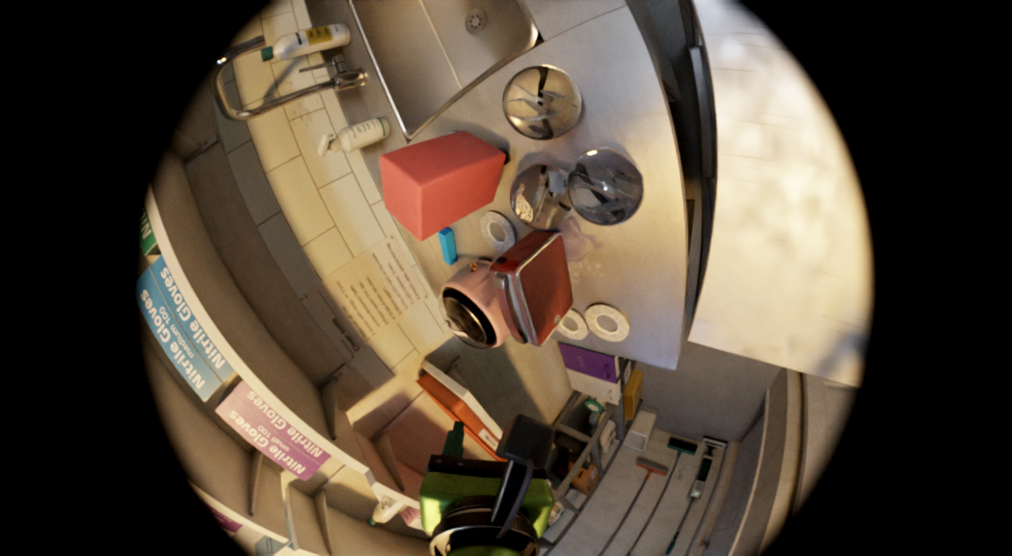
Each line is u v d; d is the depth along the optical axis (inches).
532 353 42.23
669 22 17.01
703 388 52.09
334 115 16.78
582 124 9.27
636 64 6.11
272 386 10.34
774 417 27.60
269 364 11.81
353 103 17.52
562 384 51.44
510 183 14.19
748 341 8.04
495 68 9.68
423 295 26.54
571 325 18.55
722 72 3.80
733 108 4.31
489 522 3.84
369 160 20.14
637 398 66.21
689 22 9.76
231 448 10.27
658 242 10.29
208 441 7.97
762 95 3.30
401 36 14.47
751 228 6.02
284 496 14.31
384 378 23.91
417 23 14.97
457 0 12.83
